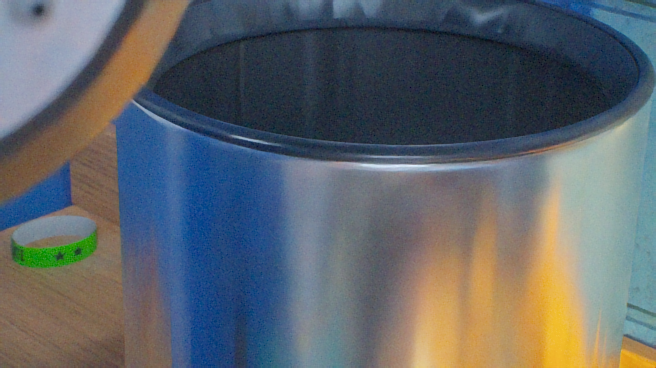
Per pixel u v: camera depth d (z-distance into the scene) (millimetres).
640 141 632
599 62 699
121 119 641
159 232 624
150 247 634
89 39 163
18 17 152
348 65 788
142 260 645
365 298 584
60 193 1391
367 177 563
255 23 758
